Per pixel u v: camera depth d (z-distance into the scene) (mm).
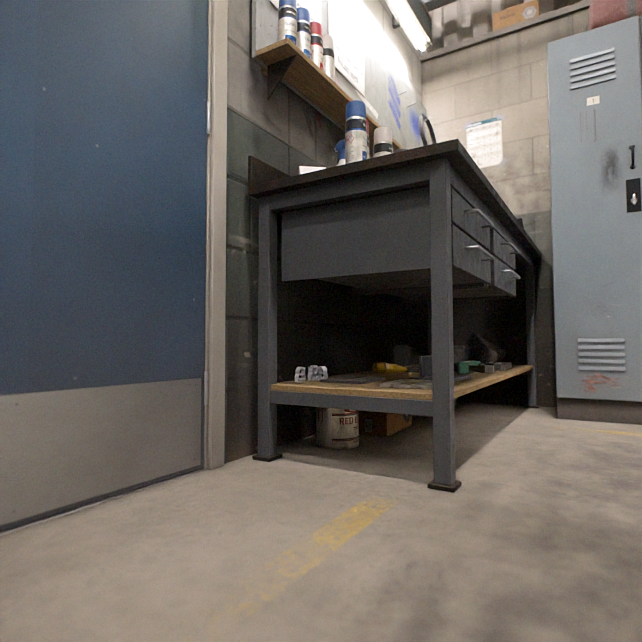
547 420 2187
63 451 1005
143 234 1197
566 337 2193
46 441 975
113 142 1130
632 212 2076
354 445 1642
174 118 1295
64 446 1007
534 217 2712
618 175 2109
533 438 1782
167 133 1272
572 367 2175
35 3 982
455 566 769
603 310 2119
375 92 2356
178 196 1299
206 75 1405
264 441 1468
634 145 2082
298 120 1827
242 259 1521
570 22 2652
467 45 2942
